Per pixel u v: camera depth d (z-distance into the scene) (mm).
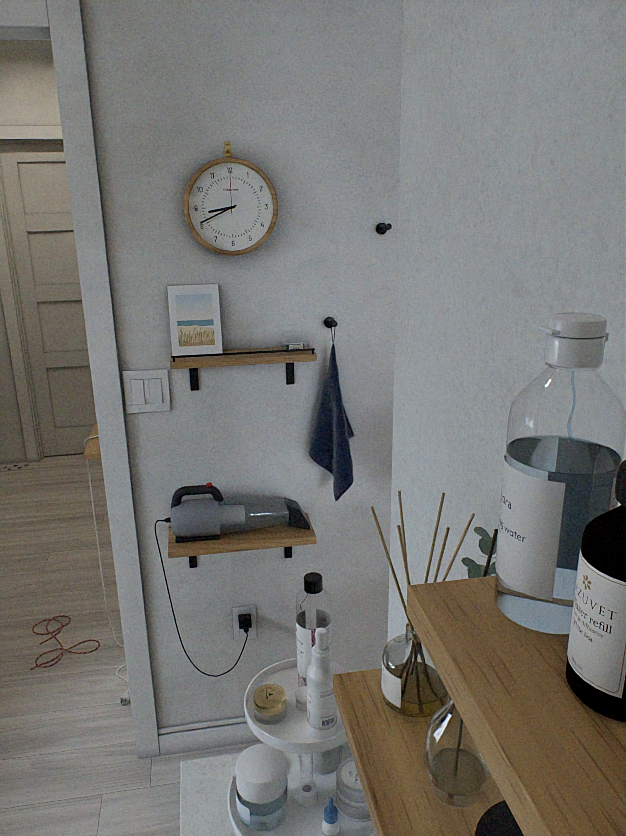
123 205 1669
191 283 1754
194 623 2067
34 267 4288
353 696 715
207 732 2185
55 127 3986
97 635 2779
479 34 621
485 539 507
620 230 439
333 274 1810
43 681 2523
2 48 3832
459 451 740
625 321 441
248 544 1847
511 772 301
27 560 3356
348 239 1788
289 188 1723
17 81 3894
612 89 437
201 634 2083
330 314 1842
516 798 298
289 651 2157
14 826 1947
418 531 903
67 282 4349
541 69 520
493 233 621
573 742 315
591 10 453
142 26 1558
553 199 516
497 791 600
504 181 593
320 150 1707
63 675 2552
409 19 800
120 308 1743
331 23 1623
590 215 471
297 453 1951
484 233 640
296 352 1779
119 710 2376
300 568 2070
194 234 1677
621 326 445
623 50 424
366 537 2076
